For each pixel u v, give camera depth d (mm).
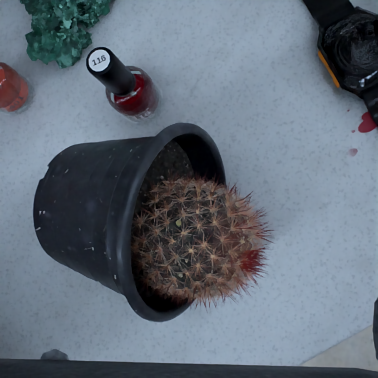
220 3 375
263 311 337
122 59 386
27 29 408
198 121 365
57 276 372
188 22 378
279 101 355
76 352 360
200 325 344
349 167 338
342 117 344
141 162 259
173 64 376
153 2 387
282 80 356
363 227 331
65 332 364
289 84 355
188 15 379
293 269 336
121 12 391
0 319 377
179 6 382
